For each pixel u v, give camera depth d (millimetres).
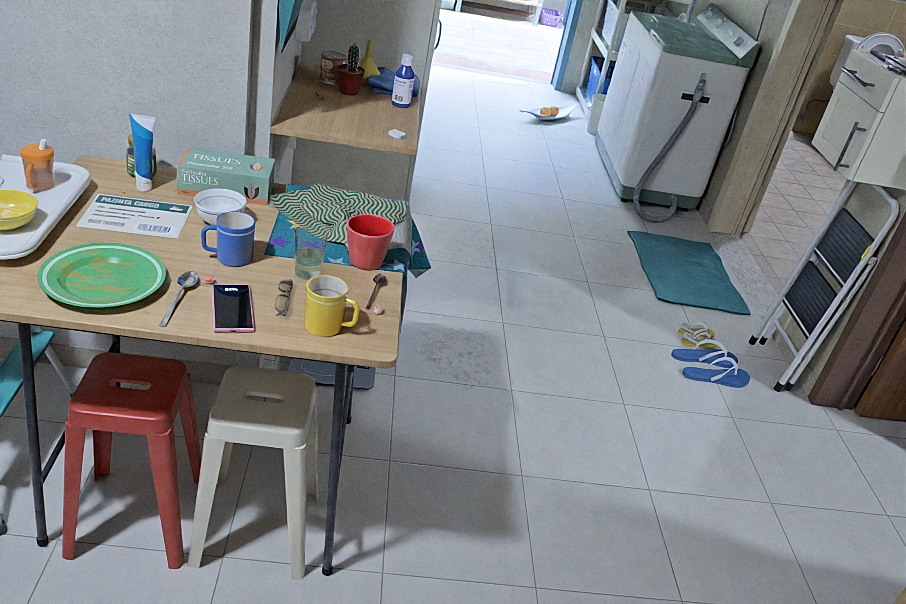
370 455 2404
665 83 3874
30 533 1976
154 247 1780
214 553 2024
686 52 3797
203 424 2389
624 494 2453
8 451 2175
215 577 1967
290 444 1803
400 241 1975
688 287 3597
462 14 6986
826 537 2447
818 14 3551
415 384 2715
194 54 1985
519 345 3009
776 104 3774
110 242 1766
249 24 1949
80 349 2457
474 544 2193
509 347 2987
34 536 1971
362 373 2672
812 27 3581
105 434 2075
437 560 2127
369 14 2574
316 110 2285
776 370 3171
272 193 2084
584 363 2985
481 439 2546
